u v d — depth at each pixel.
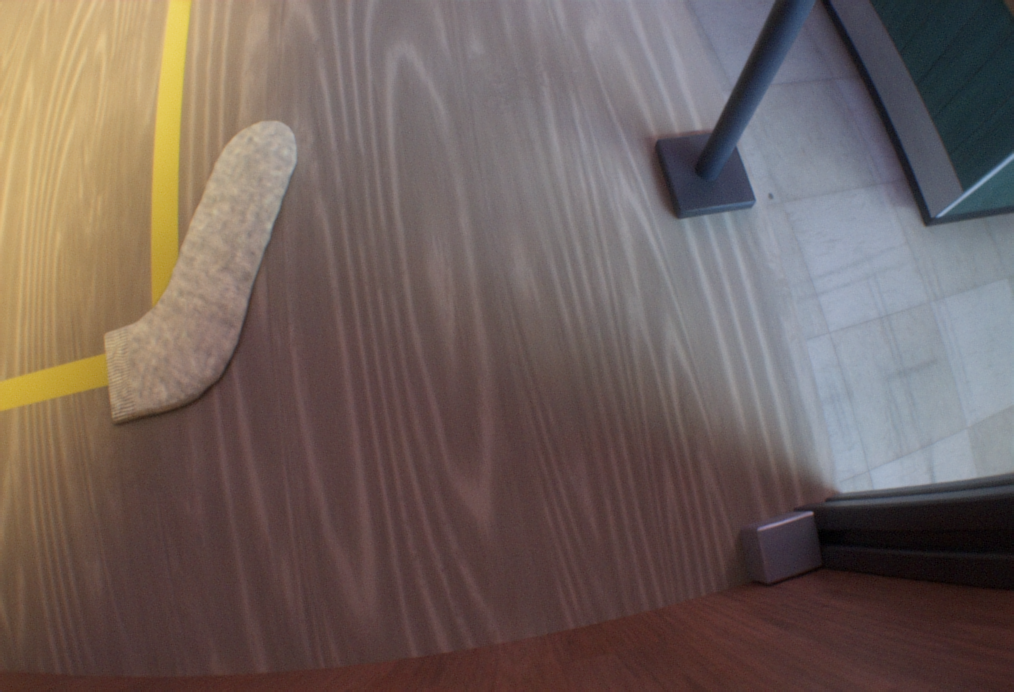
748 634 0.280
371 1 0.507
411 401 0.432
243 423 0.427
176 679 0.375
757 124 1.452
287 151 0.467
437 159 0.471
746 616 0.316
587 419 0.430
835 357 1.327
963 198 1.200
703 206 0.451
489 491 0.420
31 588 0.394
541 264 0.453
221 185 0.461
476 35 0.498
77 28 0.513
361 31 0.499
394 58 0.492
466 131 0.477
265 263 0.453
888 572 0.294
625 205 0.464
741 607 0.340
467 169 0.469
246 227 0.453
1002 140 0.994
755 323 0.445
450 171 0.469
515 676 0.306
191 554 0.406
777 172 1.423
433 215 0.461
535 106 0.482
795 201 1.408
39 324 0.442
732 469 0.423
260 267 0.452
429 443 0.426
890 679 0.167
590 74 0.489
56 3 0.525
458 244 0.456
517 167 0.470
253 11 0.508
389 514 0.416
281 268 0.452
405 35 0.498
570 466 0.423
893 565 0.289
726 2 1.540
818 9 1.549
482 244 0.456
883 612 0.240
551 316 0.445
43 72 0.502
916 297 1.360
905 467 1.273
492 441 0.427
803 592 0.329
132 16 0.513
